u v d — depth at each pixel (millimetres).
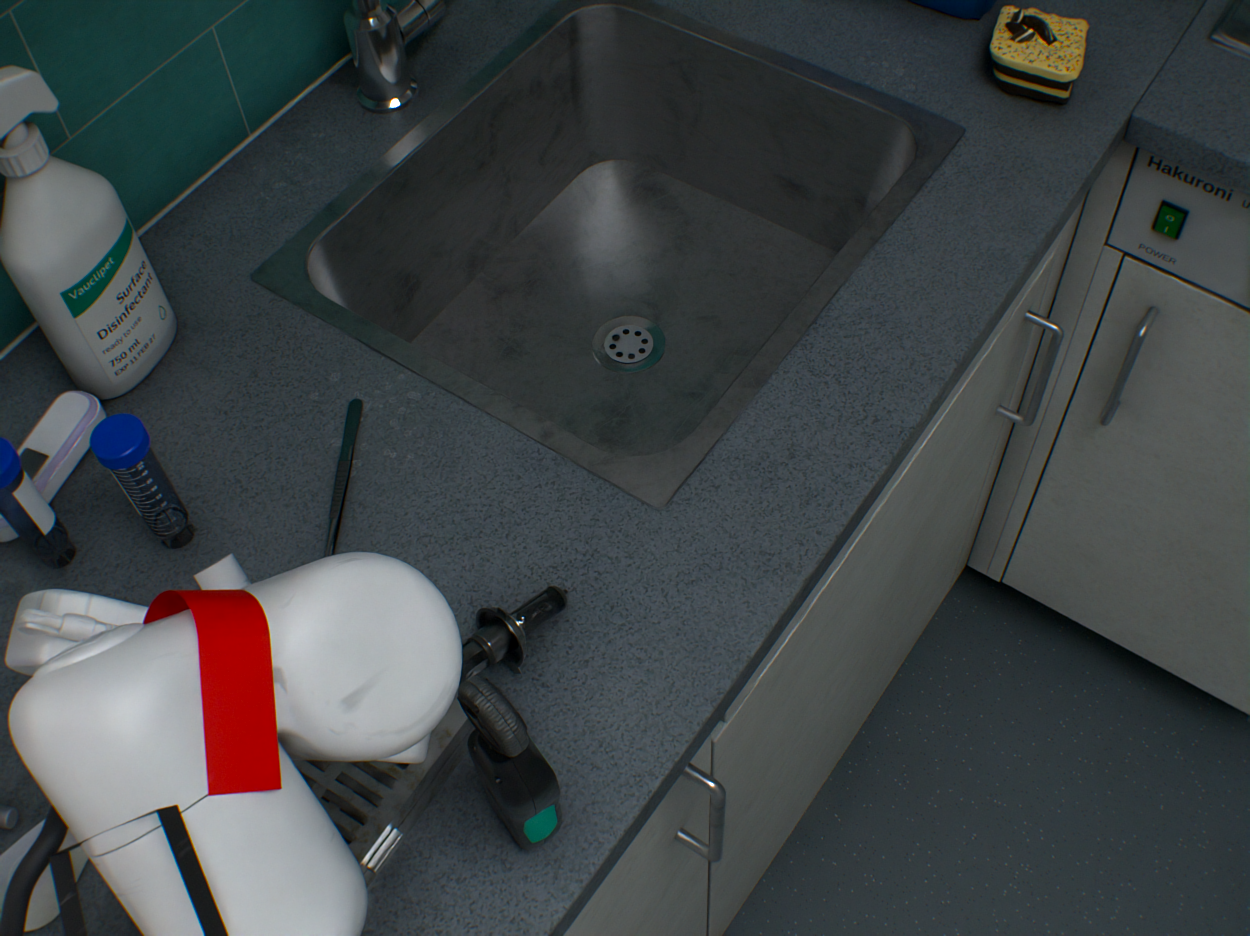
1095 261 1247
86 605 545
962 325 956
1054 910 1600
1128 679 1770
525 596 848
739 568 852
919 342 949
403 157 1083
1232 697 1615
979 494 1539
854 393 926
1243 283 1155
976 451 1353
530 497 891
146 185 1034
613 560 860
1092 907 1599
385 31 1057
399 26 1077
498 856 753
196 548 881
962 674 1789
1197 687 1756
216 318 996
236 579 541
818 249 1242
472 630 836
